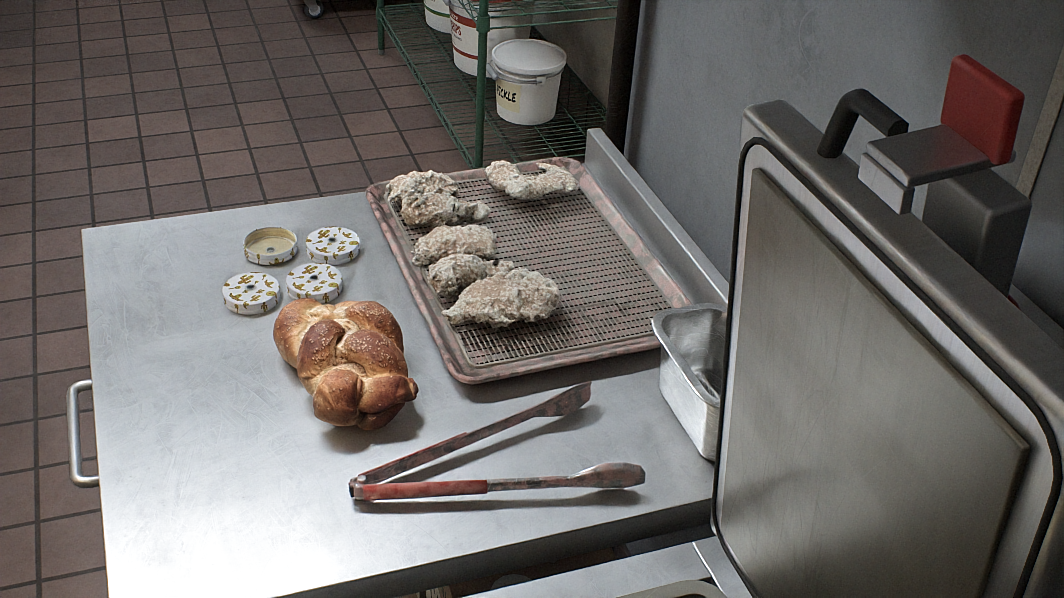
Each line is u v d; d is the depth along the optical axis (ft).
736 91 4.855
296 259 5.000
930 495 2.274
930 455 2.240
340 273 4.841
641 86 5.752
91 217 10.536
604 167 5.574
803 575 2.962
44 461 7.995
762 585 3.252
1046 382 1.916
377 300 4.791
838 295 2.441
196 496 3.844
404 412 4.242
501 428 4.147
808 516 2.848
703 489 4.004
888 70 3.852
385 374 4.160
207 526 3.740
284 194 11.038
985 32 3.379
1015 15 3.251
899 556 2.453
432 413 4.246
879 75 3.903
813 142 2.556
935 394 2.172
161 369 4.359
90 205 10.700
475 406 4.291
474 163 10.476
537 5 13.215
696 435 4.108
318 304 4.493
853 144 4.113
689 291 4.889
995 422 2.009
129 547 3.648
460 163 11.703
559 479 3.897
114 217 10.557
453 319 4.525
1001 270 2.280
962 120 2.171
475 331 4.640
